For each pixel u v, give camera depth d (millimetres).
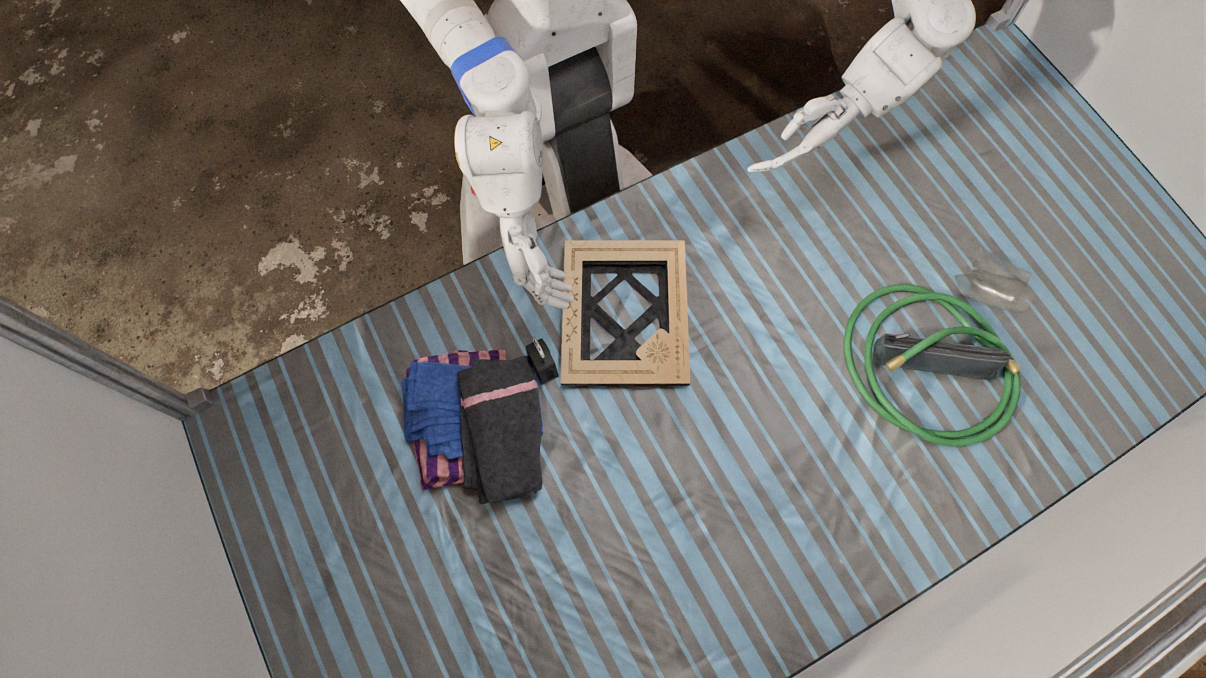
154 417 1066
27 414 766
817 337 1196
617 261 1230
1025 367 1174
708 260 1248
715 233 1266
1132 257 1246
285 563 1072
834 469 1118
